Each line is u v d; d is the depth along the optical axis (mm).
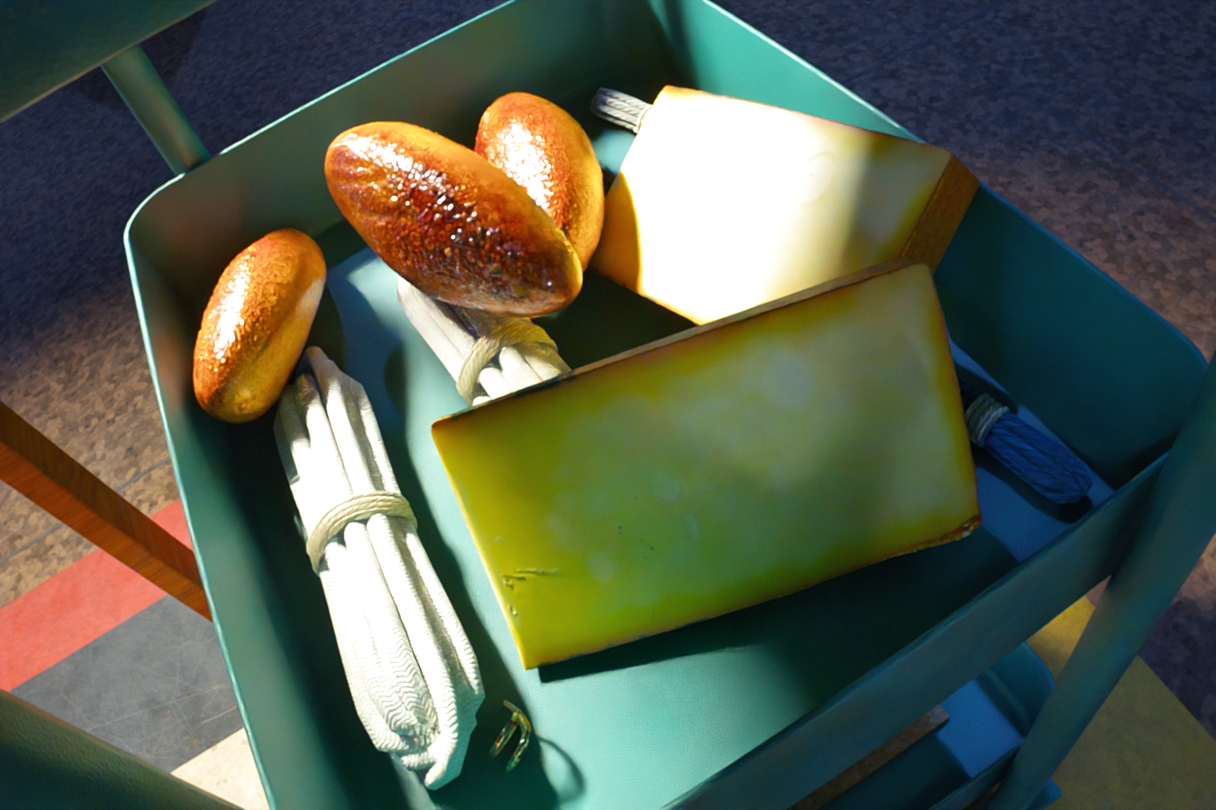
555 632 322
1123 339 296
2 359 1205
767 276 354
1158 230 896
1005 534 322
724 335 297
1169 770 605
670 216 402
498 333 382
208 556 309
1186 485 223
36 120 1655
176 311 453
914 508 306
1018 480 333
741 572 314
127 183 1404
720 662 319
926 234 318
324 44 1521
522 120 425
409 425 414
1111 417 325
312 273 419
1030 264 323
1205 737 611
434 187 348
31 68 55
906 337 294
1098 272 292
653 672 322
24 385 1156
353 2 1597
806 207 349
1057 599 281
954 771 537
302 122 469
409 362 437
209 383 370
